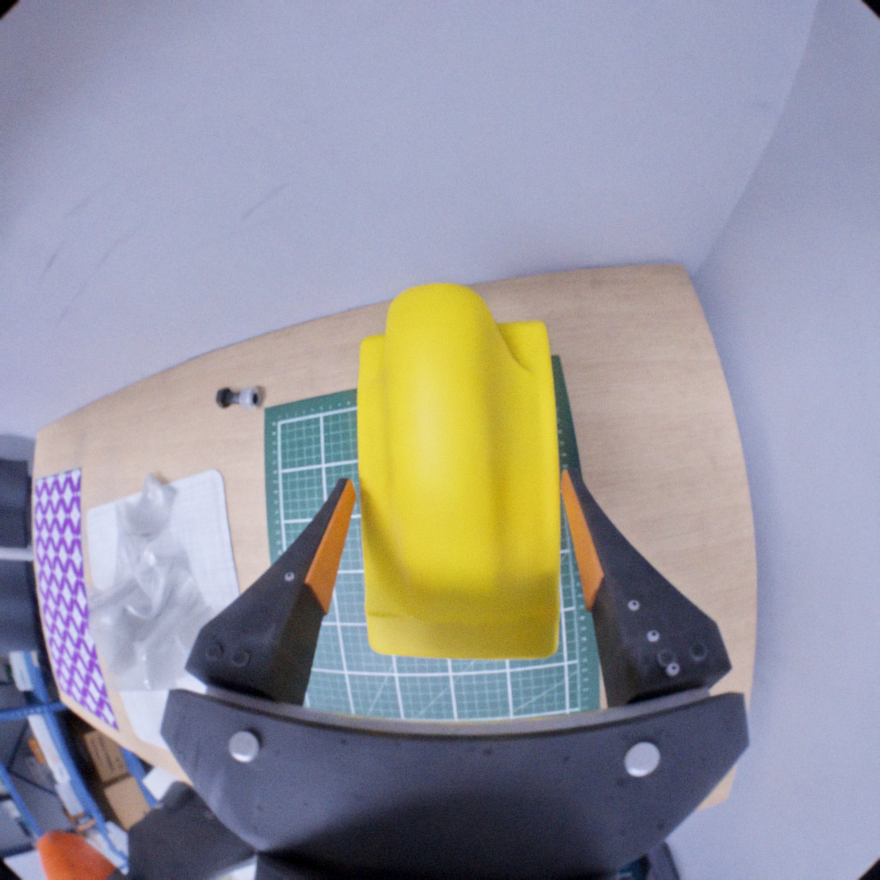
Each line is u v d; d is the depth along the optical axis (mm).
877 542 127
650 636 64
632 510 301
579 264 351
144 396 440
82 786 548
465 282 374
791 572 235
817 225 145
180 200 199
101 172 141
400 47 128
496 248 323
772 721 207
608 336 334
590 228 295
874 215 85
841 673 133
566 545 304
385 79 150
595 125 184
